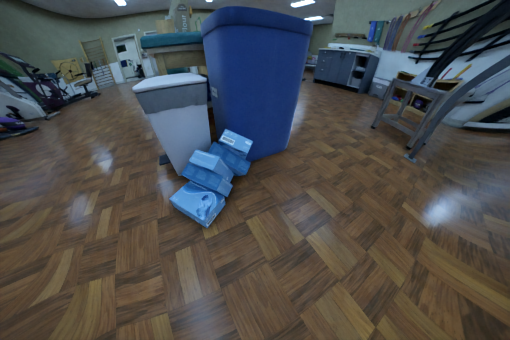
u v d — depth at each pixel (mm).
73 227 422
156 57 619
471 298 253
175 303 296
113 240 409
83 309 243
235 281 342
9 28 3247
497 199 484
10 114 1715
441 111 526
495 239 354
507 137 1141
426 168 690
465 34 562
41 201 499
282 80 533
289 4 4784
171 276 345
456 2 1323
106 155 820
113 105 1994
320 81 3313
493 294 262
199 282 338
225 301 306
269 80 509
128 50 7584
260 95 532
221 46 409
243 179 644
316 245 410
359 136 997
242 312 288
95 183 619
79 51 4023
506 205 460
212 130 1059
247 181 634
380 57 2209
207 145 621
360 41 2412
